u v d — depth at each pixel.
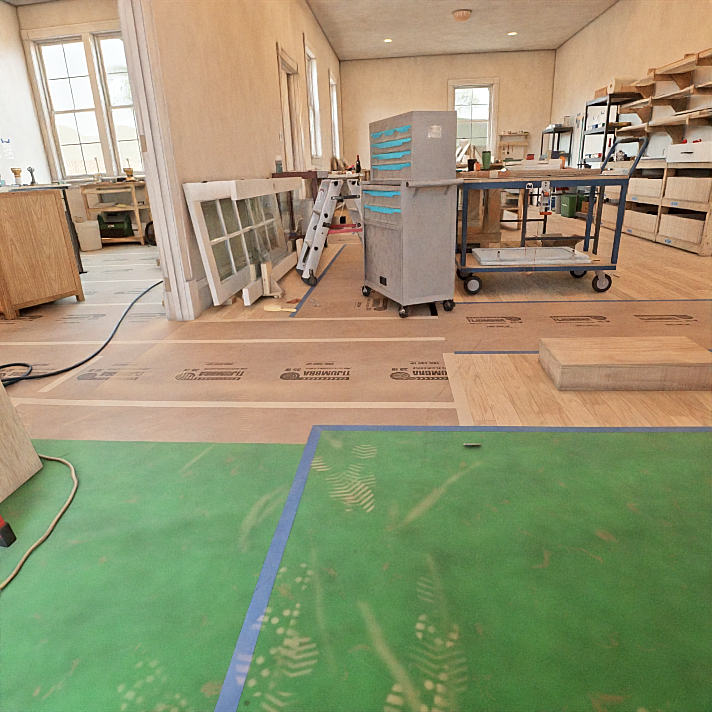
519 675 0.789
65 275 3.407
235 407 1.782
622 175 2.863
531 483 1.280
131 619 0.923
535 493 1.239
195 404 1.818
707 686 0.749
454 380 1.930
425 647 0.843
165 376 2.092
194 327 2.771
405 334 2.496
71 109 6.497
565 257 3.142
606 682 0.768
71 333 2.765
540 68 9.922
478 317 2.729
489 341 2.346
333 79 9.231
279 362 2.195
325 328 2.649
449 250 2.712
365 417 1.670
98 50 6.214
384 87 10.317
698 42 5.032
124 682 0.802
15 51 6.030
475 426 1.576
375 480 1.324
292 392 1.886
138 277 4.325
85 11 5.967
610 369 1.750
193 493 1.299
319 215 3.922
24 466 1.375
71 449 1.537
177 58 2.740
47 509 1.251
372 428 1.593
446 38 8.764
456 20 7.699
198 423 1.676
